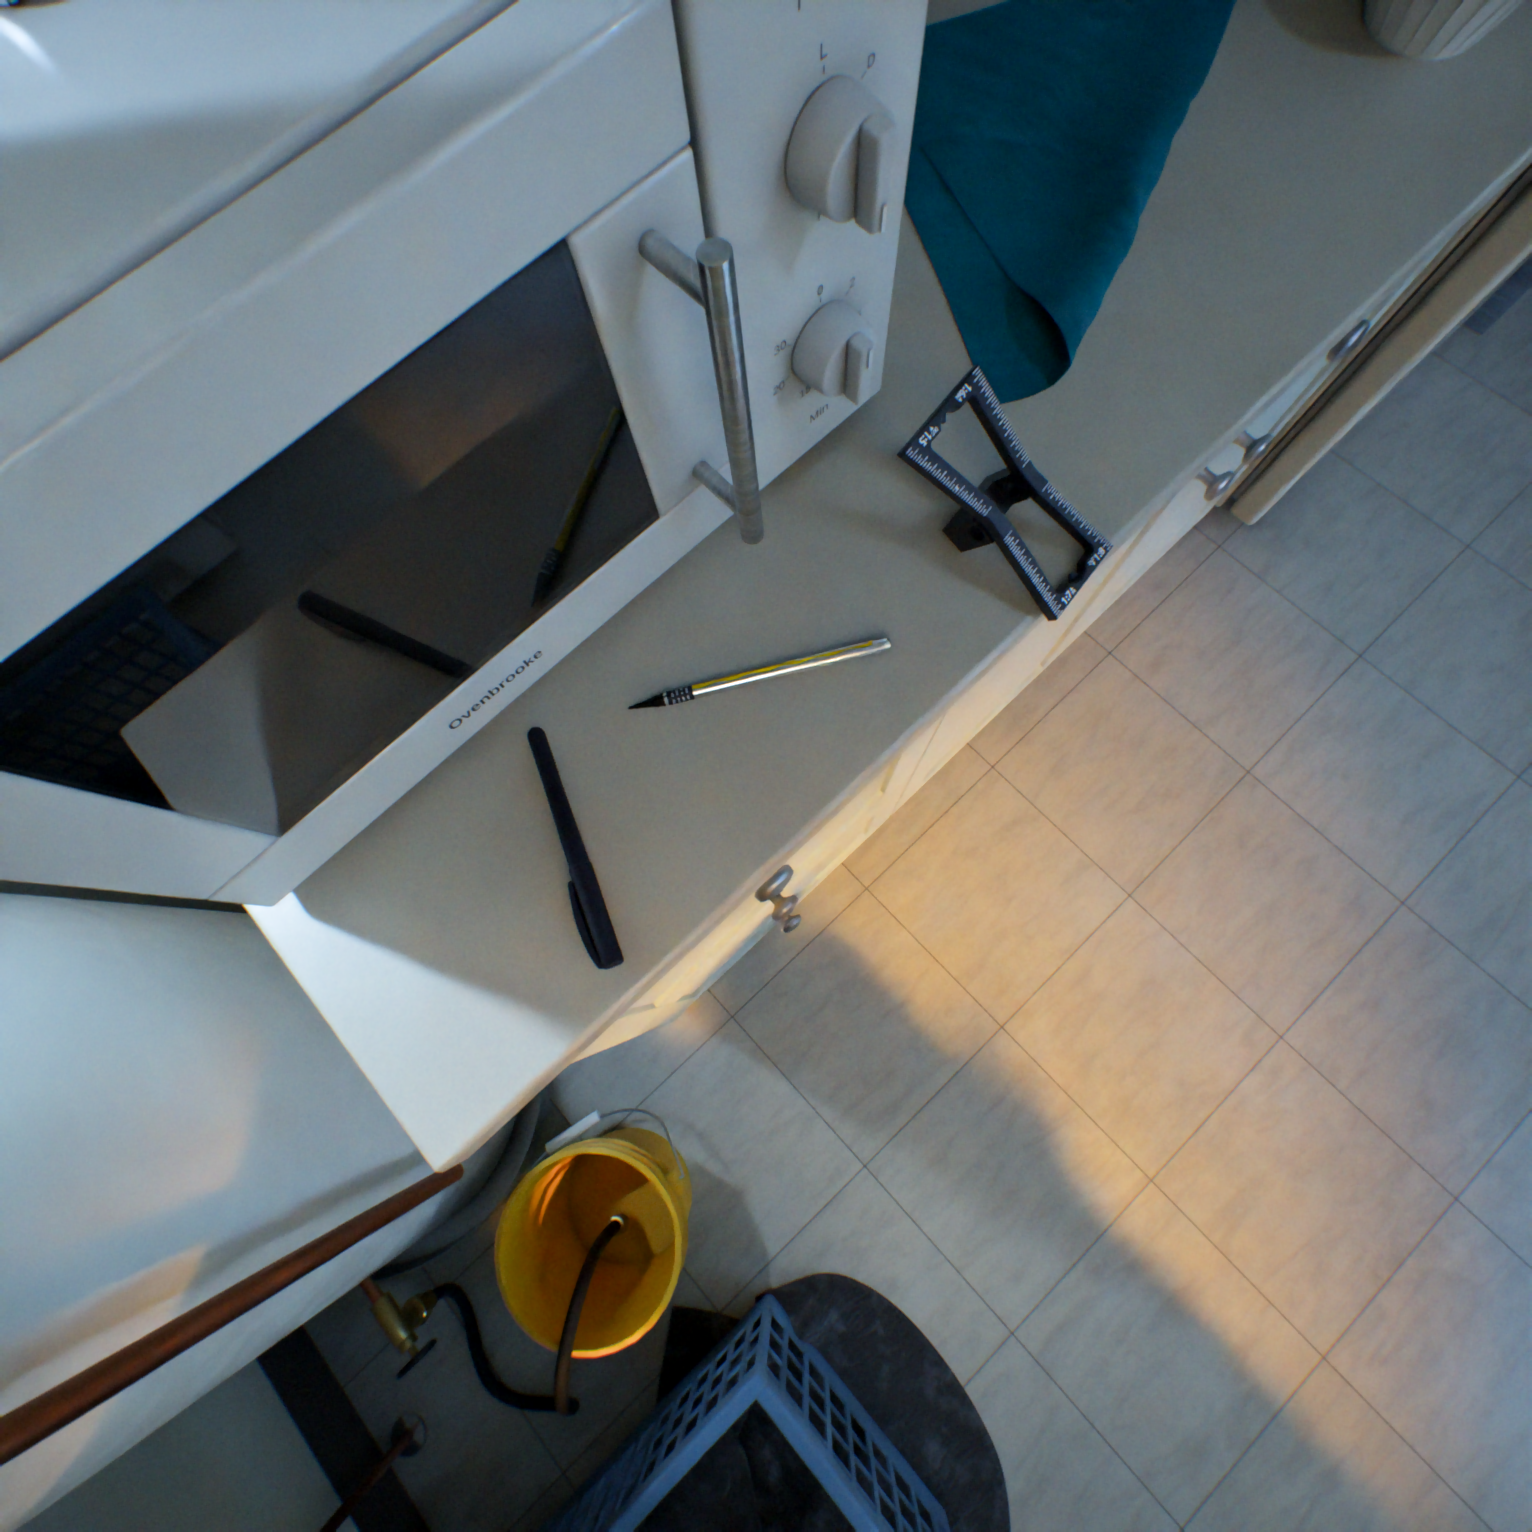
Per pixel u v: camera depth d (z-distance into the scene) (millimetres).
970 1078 1220
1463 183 500
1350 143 514
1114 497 459
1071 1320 1128
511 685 420
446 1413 1149
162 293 196
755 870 417
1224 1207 1152
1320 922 1245
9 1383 447
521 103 208
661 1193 988
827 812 424
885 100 299
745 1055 1251
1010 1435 1097
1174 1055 1209
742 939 1051
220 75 211
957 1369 1121
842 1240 1174
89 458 197
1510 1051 1181
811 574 459
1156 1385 1101
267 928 426
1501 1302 1101
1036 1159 1185
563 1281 1078
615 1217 1135
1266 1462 1071
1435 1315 1102
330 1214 740
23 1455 473
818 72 268
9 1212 448
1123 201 493
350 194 200
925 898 1296
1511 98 515
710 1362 1097
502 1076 398
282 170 204
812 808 423
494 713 429
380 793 406
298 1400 1097
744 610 456
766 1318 1068
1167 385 476
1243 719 1338
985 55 553
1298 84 529
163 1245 545
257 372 210
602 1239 1055
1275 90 529
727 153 265
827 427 457
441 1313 1183
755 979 1280
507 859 427
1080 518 435
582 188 237
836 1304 1138
